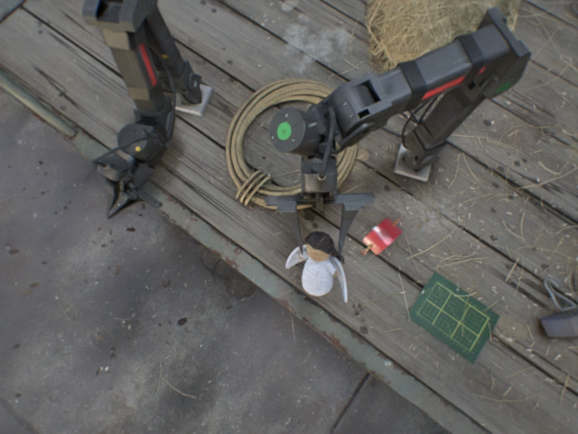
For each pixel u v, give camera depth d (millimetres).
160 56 759
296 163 950
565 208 920
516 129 979
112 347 1679
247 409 1616
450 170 947
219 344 1688
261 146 962
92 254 1798
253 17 1073
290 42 1051
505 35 494
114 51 637
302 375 1654
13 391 1632
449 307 851
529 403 801
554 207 923
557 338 837
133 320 1715
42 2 1085
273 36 1056
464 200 925
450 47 503
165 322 1714
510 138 972
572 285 869
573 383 811
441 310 849
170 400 1625
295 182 936
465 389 808
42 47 1044
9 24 1065
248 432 1592
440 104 687
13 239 1817
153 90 712
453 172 945
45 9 1078
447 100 665
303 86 978
